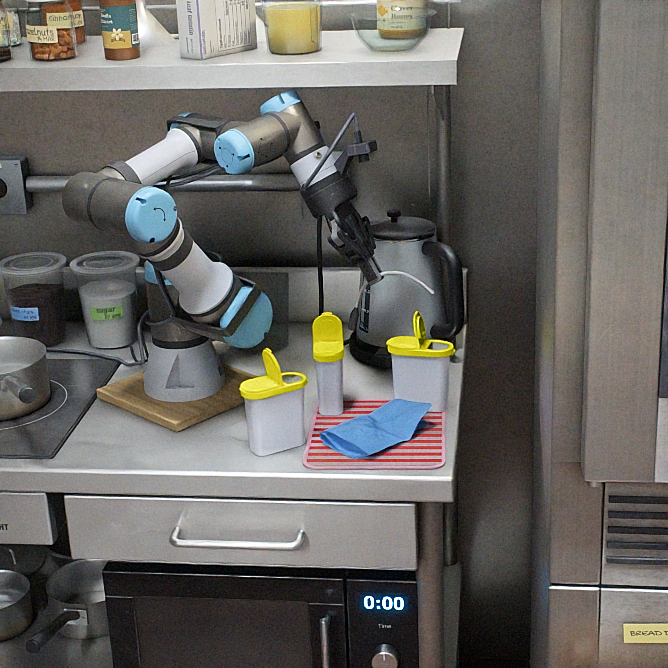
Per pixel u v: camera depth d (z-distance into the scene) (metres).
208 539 1.866
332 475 1.801
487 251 2.328
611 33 1.133
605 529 1.363
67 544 2.534
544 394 1.588
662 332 1.226
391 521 1.818
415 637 1.918
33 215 2.412
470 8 2.177
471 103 2.235
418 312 1.947
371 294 2.135
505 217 2.301
